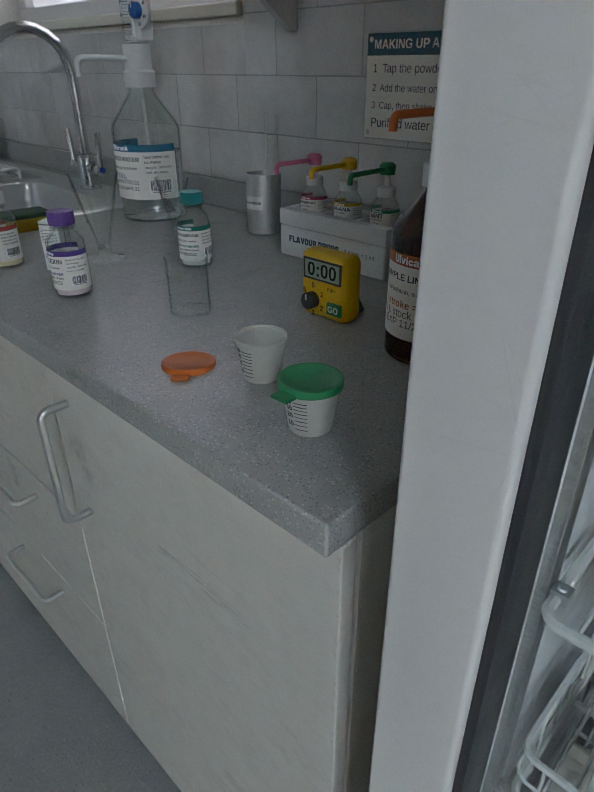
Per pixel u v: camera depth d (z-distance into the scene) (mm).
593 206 184
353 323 714
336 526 406
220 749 776
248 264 928
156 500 636
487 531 253
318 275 702
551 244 192
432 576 287
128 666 953
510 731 450
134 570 767
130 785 1114
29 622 1441
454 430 246
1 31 1242
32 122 1800
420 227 874
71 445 768
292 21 995
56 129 1712
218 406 539
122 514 725
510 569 259
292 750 614
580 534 430
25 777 1126
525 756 471
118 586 840
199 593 642
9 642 1391
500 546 254
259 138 1160
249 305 768
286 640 538
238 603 581
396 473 450
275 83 1083
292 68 1045
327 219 885
